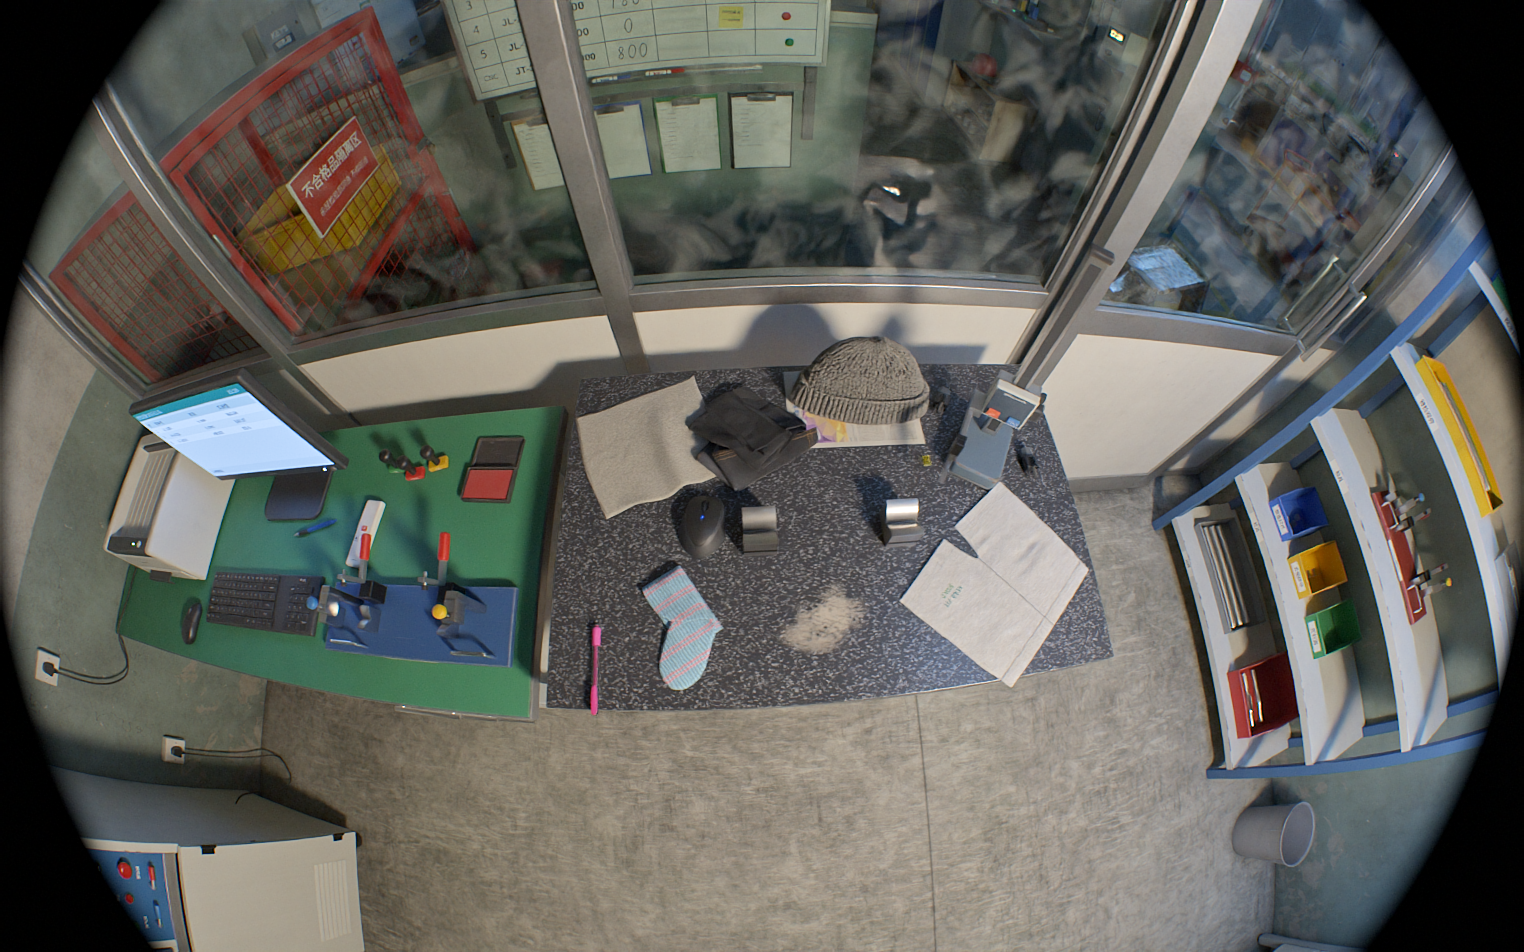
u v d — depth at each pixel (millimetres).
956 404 901
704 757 1355
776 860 1213
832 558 769
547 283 2183
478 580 828
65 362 535
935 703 1418
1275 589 1052
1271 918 861
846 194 1870
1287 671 1167
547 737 1367
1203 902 984
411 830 1185
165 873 383
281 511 871
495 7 1027
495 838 1206
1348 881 602
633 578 754
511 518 884
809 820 1268
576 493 820
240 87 593
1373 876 504
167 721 832
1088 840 1174
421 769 1286
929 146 2939
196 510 774
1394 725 652
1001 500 806
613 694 674
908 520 765
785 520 798
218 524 846
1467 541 500
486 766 1312
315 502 882
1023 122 2599
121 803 438
